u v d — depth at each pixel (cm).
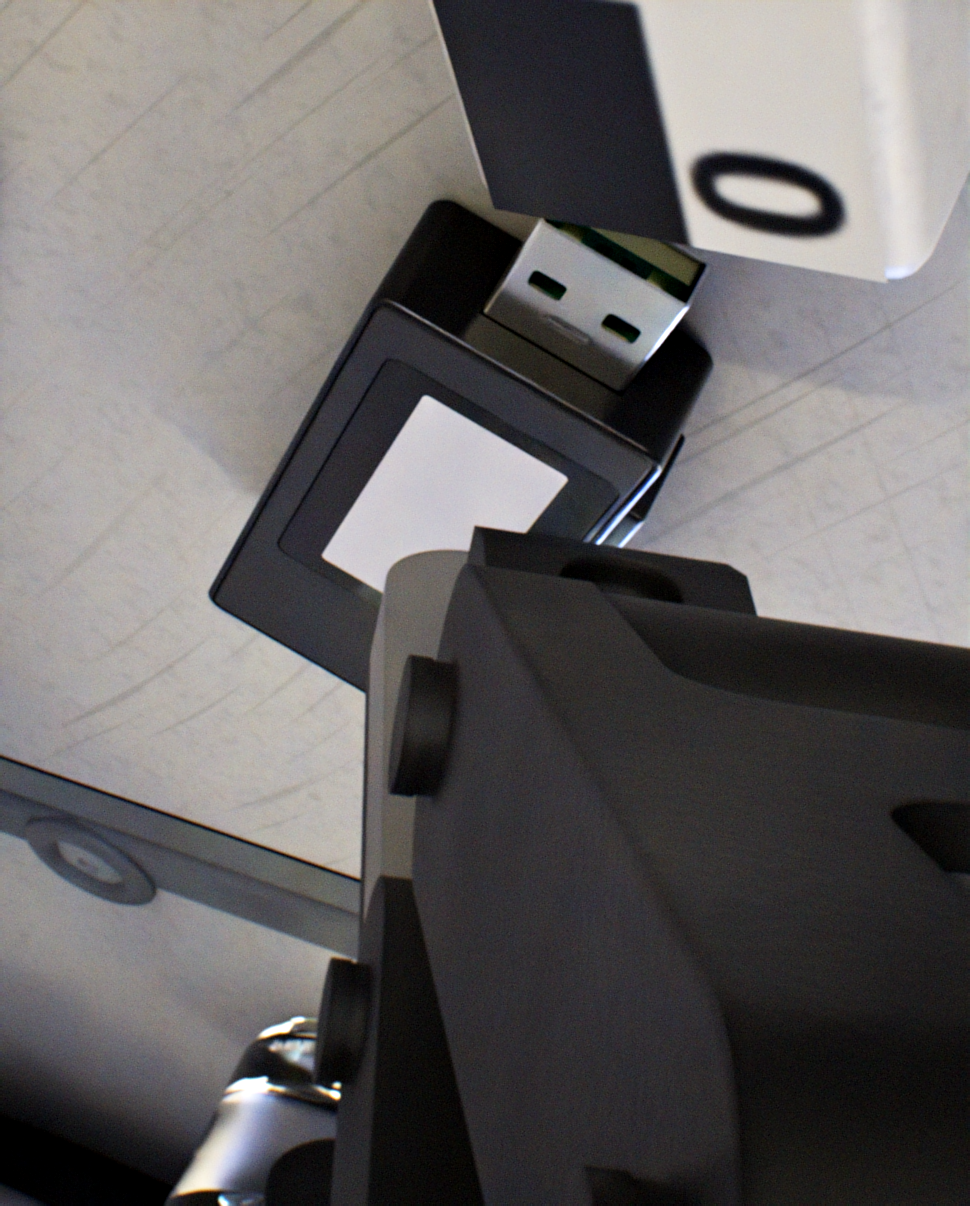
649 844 5.2
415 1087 9.3
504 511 19.8
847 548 20.2
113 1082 41.3
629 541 21.6
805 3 13.4
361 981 10.1
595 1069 5.1
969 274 17.1
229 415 22.9
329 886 30.5
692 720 6.6
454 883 7.9
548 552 13.1
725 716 6.8
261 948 33.3
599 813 5.5
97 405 23.9
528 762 6.7
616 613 8.4
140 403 23.5
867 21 13.5
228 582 22.9
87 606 27.5
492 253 18.8
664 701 6.8
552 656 7.3
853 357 18.3
